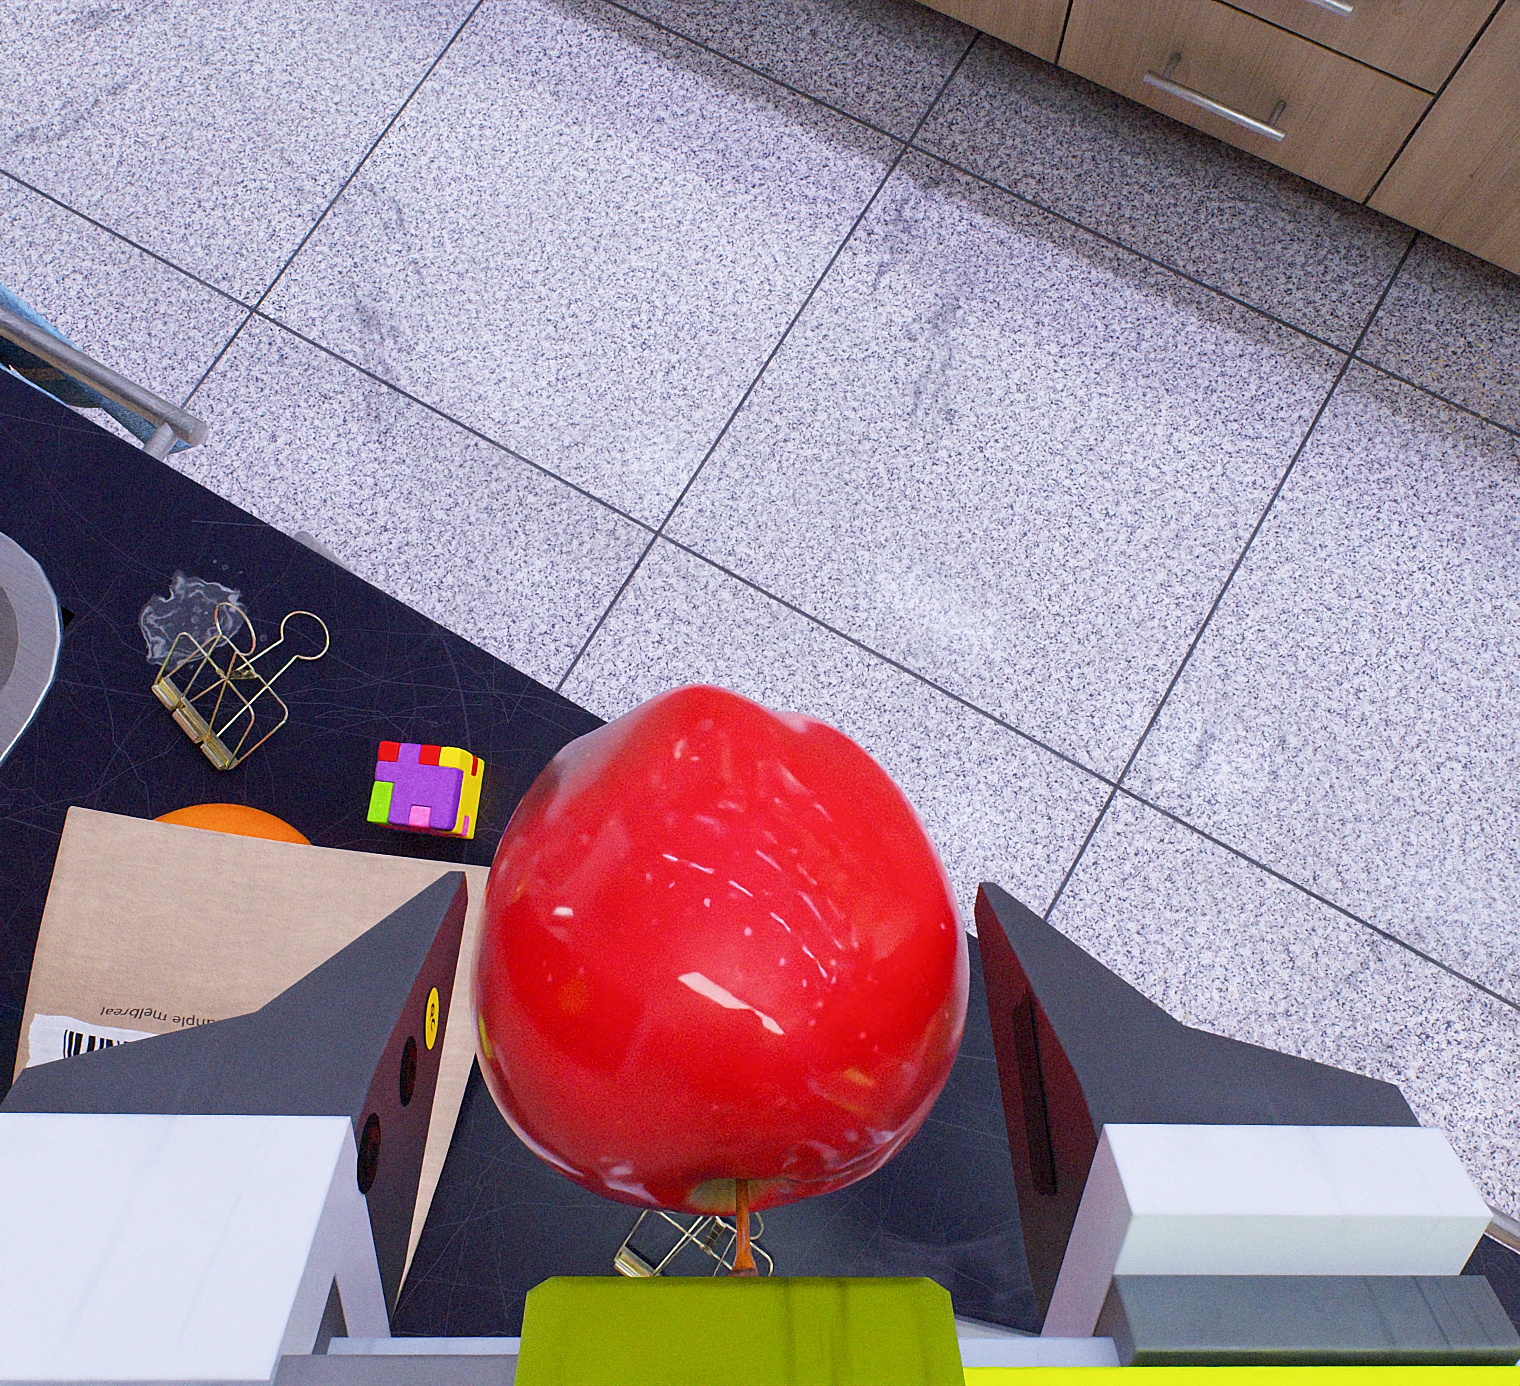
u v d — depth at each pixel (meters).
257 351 1.561
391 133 1.623
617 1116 0.171
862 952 0.173
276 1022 0.145
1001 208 1.555
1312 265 1.517
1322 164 1.414
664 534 1.479
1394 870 1.351
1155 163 1.559
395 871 0.428
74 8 1.692
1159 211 1.543
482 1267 0.459
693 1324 0.098
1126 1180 0.126
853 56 1.615
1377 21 1.222
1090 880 1.364
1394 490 1.448
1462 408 1.466
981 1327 0.437
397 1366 0.107
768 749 0.188
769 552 1.468
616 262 1.564
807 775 0.187
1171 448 1.473
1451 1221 0.125
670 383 1.523
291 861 0.412
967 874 1.372
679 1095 0.167
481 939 0.190
